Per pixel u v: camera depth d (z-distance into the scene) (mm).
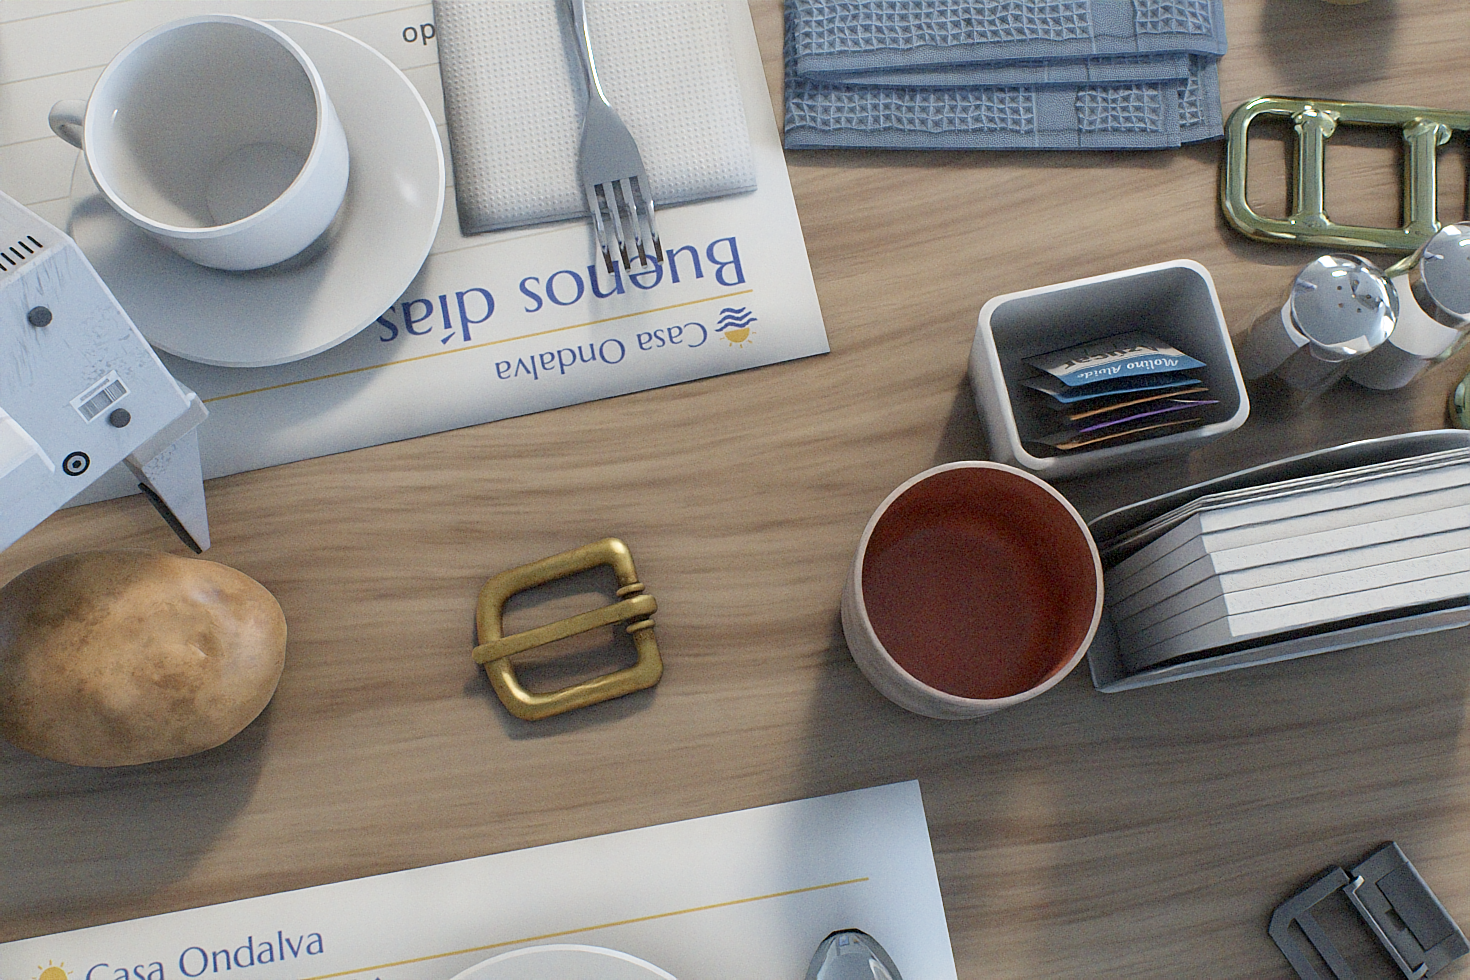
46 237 406
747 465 543
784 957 503
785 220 565
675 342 554
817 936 504
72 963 505
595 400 550
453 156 570
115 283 540
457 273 561
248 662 484
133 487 544
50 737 471
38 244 404
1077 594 481
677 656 527
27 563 538
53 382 418
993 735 520
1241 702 522
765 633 529
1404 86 576
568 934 505
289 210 495
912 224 565
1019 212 565
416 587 534
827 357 553
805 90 571
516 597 533
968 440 545
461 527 539
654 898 508
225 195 553
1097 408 487
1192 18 571
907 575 532
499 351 554
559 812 515
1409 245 552
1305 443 543
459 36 581
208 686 476
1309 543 410
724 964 503
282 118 550
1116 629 525
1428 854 509
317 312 538
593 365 552
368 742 522
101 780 520
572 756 520
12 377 408
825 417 547
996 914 506
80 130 527
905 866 509
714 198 568
